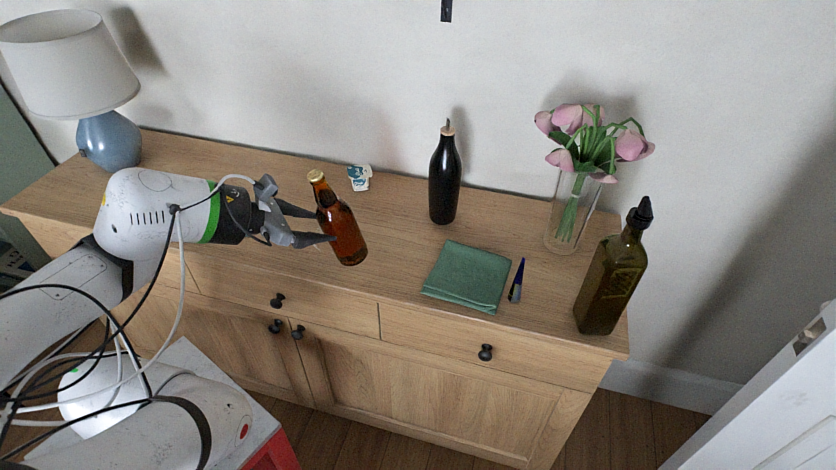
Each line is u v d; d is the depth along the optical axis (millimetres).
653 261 1259
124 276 676
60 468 454
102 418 697
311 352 1252
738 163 1012
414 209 1166
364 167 1209
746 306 1275
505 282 990
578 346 890
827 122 908
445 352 1065
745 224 1107
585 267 1027
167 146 1363
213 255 1045
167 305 1320
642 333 1464
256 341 1317
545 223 1132
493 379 1087
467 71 1041
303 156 1355
